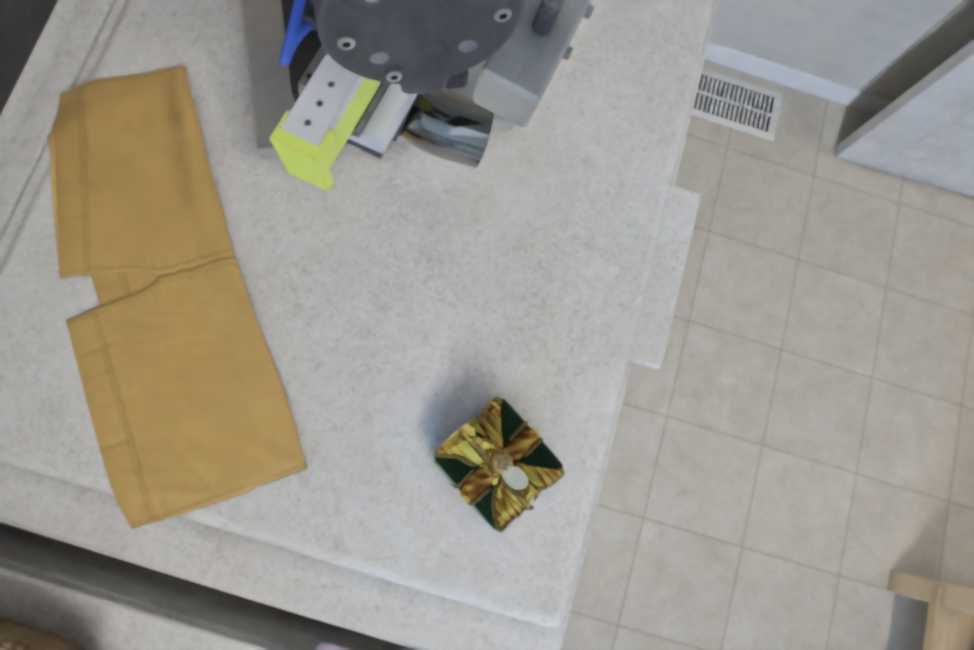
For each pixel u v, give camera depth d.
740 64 1.652
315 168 0.280
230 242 0.517
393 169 0.548
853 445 1.504
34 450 0.483
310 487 0.493
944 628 1.279
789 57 1.589
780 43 1.554
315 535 0.487
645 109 0.577
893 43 1.455
